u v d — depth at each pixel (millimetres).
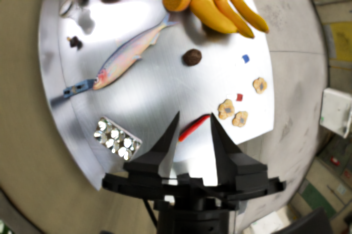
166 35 231
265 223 2329
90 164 276
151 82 262
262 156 1496
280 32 940
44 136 172
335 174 950
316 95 1268
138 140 292
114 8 193
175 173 437
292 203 2616
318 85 1207
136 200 515
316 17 719
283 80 1148
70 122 243
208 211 55
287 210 2546
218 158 113
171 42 237
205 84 272
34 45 126
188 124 300
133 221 398
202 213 55
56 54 194
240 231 2904
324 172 1417
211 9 162
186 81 267
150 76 258
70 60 220
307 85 1192
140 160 80
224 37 238
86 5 172
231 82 274
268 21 900
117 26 212
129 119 285
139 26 218
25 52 100
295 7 750
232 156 87
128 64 223
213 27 178
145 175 86
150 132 299
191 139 314
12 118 81
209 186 86
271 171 1669
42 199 100
